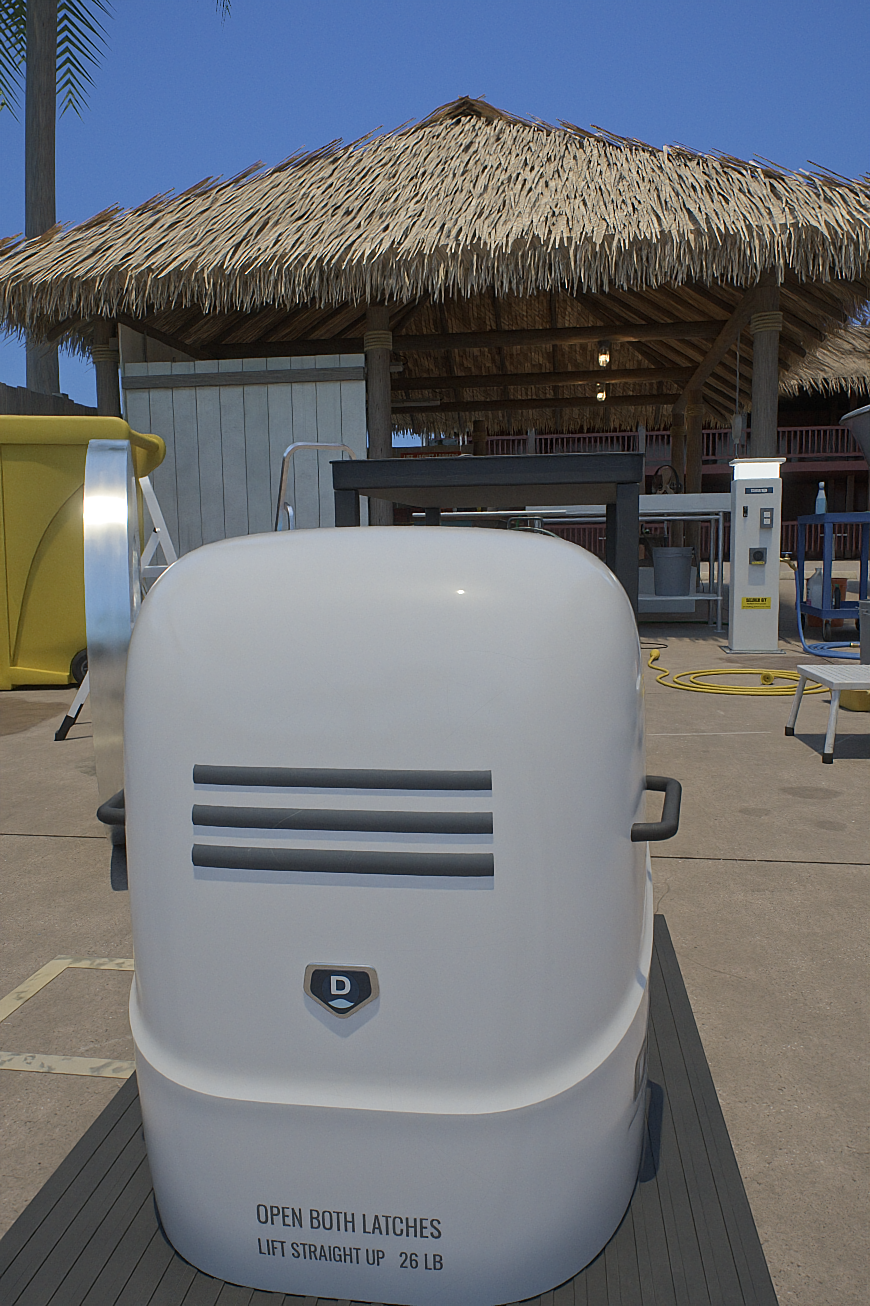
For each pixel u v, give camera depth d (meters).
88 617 1.793
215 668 0.821
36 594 4.623
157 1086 0.871
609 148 7.887
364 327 12.256
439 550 0.858
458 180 7.264
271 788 0.805
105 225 7.261
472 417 14.434
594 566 0.908
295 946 0.812
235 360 7.312
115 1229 0.951
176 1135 0.866
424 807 0.788
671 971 1.508
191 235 6.799
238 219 7.062
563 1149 0.835
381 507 7.255
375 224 6.638
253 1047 0.830
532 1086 0.815
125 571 1.826
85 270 6.671
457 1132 0.809
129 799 0.876
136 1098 1.179
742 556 5.683
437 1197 0.822
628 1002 0.910
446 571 0.834
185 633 0.841
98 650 1.796
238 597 0.842
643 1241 0.926
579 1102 0.837
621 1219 0.955
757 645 5.728
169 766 0.828
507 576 0.832
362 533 0.907
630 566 1.930
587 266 6.160
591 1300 0.857
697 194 6.389
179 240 6.782
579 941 0.822
